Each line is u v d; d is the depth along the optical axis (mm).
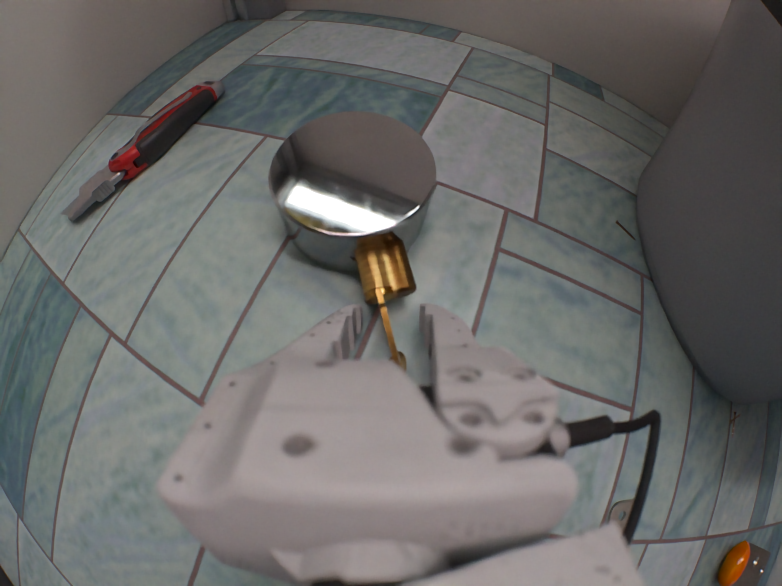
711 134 88
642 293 152
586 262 157
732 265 89
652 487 106
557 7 203
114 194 164
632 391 128
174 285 140
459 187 172
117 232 151
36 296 129
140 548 83
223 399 54
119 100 217
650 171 158
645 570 85
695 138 102
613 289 151
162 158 177
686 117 111
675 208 126
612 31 194
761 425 112
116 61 185
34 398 102
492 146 189
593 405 126
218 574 86
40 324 122
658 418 58
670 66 185
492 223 163
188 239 151
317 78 215
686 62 168
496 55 253
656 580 80
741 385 98
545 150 193
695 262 114
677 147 122
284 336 133
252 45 249
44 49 96
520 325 141
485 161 182
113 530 84
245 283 142
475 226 161
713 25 112
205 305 137
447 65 233
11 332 115
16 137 114
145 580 75
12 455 80
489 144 189
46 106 133
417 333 137
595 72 246
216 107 200
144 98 215
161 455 106
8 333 114
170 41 235
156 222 155
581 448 117
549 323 142
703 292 111
